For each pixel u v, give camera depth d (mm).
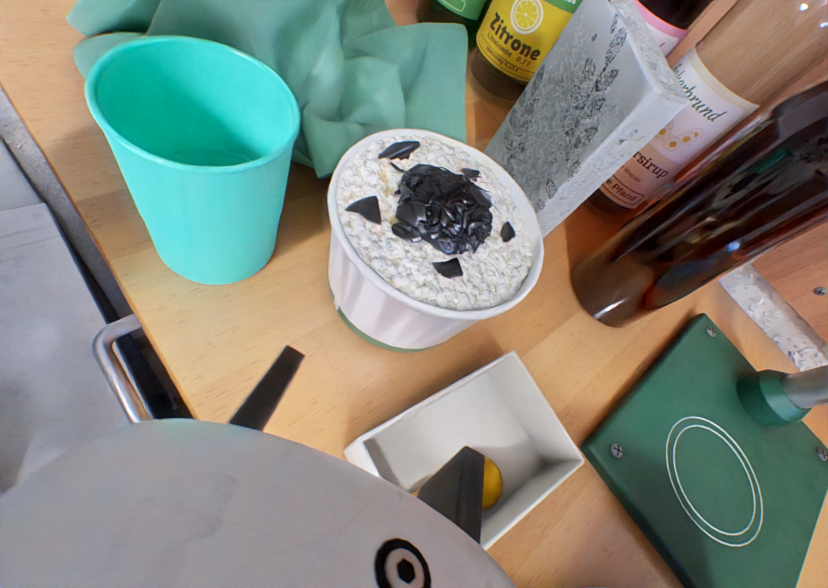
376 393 239
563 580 228
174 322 219
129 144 146
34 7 277
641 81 201
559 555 234
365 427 229
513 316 300
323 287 258
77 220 619
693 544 253
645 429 280
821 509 320
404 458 226
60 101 253
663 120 211
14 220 361
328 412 225
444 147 230
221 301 232
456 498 73
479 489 75
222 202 172
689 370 321
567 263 345
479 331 284
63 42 272
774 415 308
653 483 263
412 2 447
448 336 233
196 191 163
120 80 169
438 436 238
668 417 292
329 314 251
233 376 217
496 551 223
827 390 284
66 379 322
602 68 225
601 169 240
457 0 391
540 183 269
